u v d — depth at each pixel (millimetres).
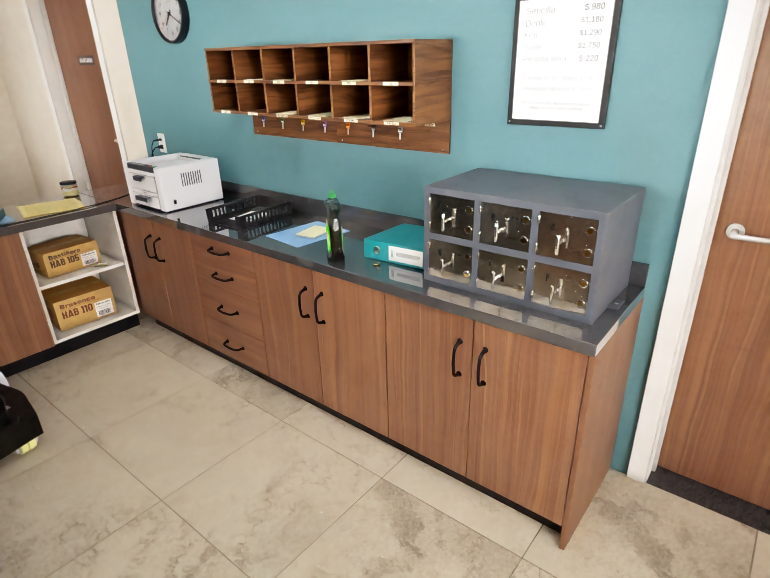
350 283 1975
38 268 2948
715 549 1750
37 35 3986
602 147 1715
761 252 1633
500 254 1641
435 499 1973
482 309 1638
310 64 2178
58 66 4131
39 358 2914
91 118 4122
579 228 1455
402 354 1928
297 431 2350
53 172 4682
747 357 1758
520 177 1817
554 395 1573
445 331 1759
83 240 3076
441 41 1858
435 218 1751
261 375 2739
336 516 1910
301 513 1927
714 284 1746
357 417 2234
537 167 1875
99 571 1725
